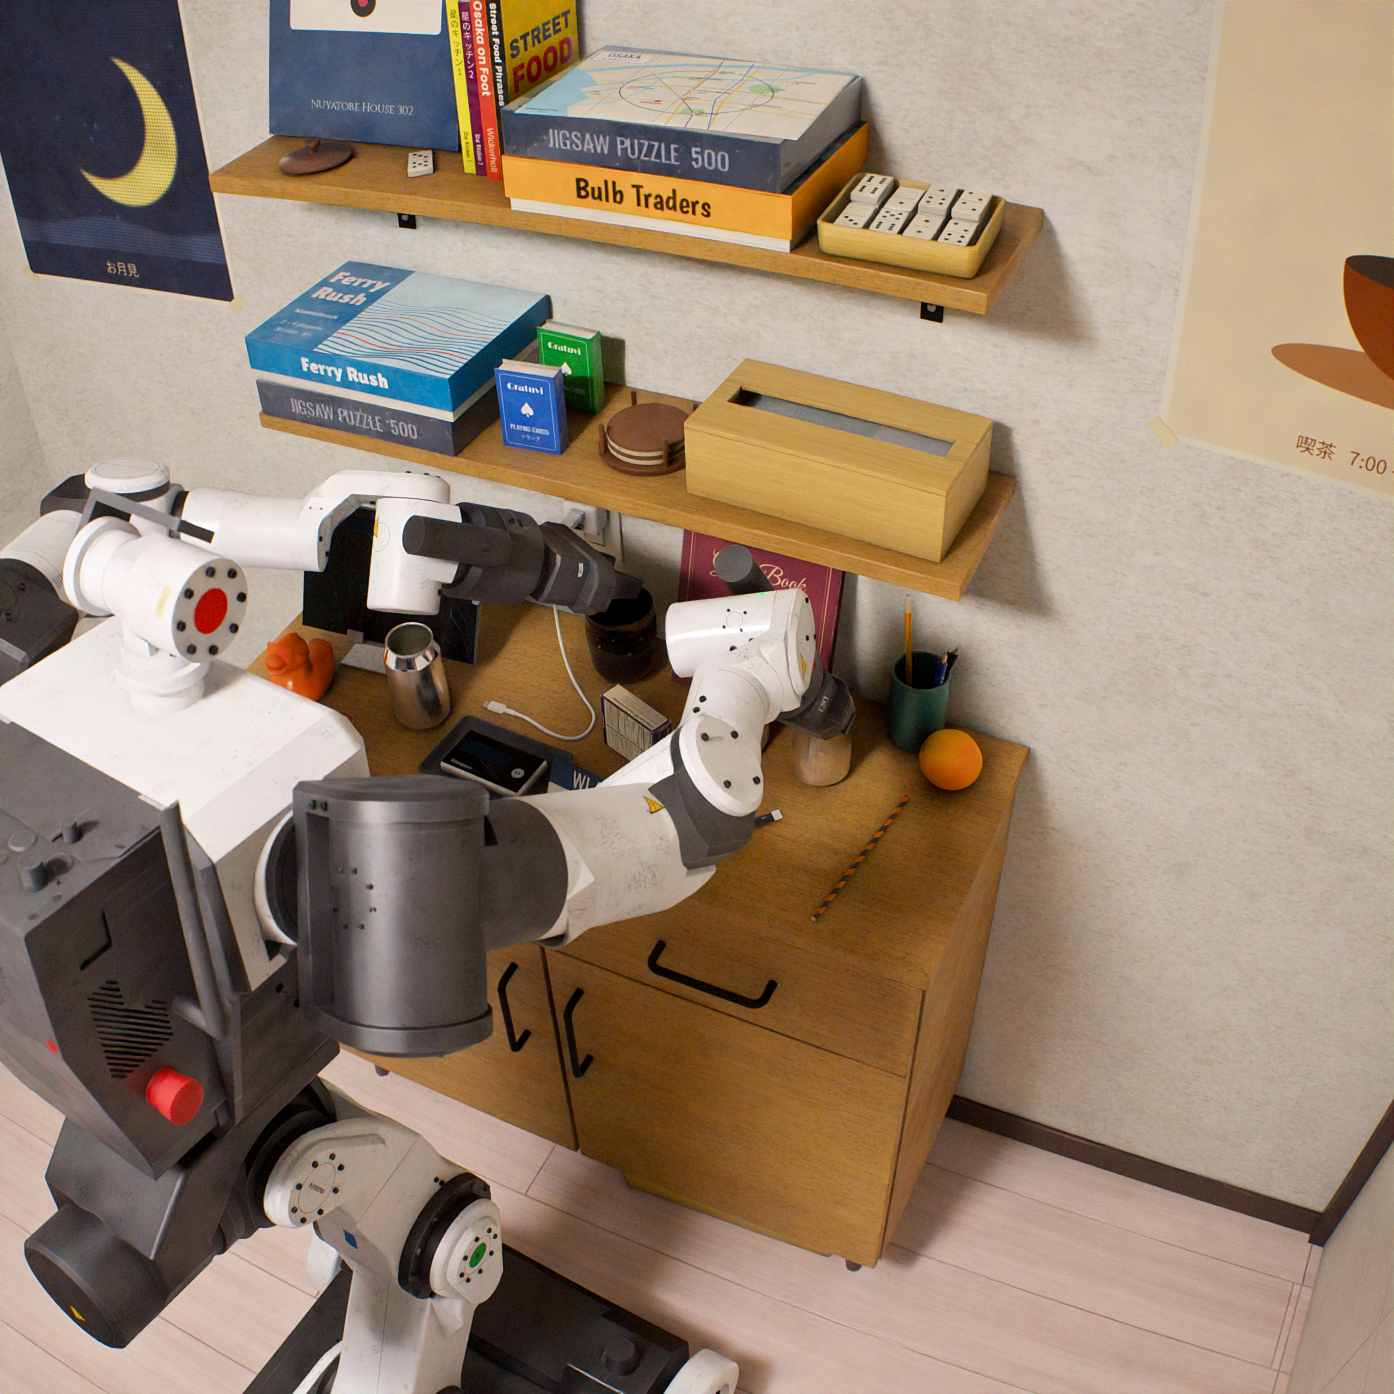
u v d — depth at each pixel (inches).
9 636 38.36
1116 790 64.69
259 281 67.86
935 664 61.50
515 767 64.02
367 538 67.90
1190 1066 74.43
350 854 32.03
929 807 62.37
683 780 39.91
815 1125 67.09
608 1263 80.87
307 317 60.43
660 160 45.62
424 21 51.21
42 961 30.09
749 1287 79.44
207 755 34.59
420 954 31.92
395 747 66.27
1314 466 50.04
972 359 54.12
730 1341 77.06
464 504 52.90
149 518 34.17
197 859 32.59
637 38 51.11
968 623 62.53
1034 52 44.97
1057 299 50.82
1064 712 63.22
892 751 64.85
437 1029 32.03
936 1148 85.34
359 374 57.92
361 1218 50.73
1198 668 58.37
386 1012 31.93
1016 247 46.21
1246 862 63.75
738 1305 78.65
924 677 64.66
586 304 60.52
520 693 68.50
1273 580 54.02
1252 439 50.61
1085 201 47.79
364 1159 46.71
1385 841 59.19
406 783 33.77
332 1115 46.77
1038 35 44.49
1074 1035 77.05
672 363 60.61
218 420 75.89
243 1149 41.76
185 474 80.20
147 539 34.52
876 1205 69.64
